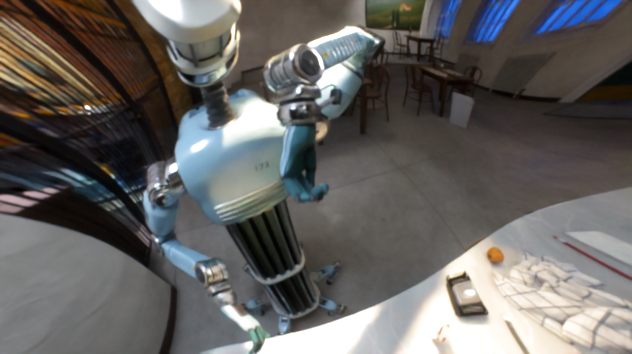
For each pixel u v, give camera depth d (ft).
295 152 1.046
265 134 1.605
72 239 2.831
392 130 9.818
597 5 10.717
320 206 6.930
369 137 9.492
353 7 14.765
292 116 0.959
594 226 2.197
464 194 6.582
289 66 0.878
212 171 1.514
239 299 4.837
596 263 1.911
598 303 1.548
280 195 1.996
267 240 2.454
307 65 0.914
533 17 11.825
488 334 1.514
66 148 3.716
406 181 7.357
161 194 1.443
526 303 1.616
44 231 2.647
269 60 0.972
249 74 15.636
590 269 1.870
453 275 1.950
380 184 7.374
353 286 4.953
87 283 2.863
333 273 4.710
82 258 2.872
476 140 8.969
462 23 14.868
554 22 11.557
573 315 1.538
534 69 11.923
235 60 1.331
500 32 12.961
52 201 3.866
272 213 2.276
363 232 6.085
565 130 9.029
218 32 0.824
